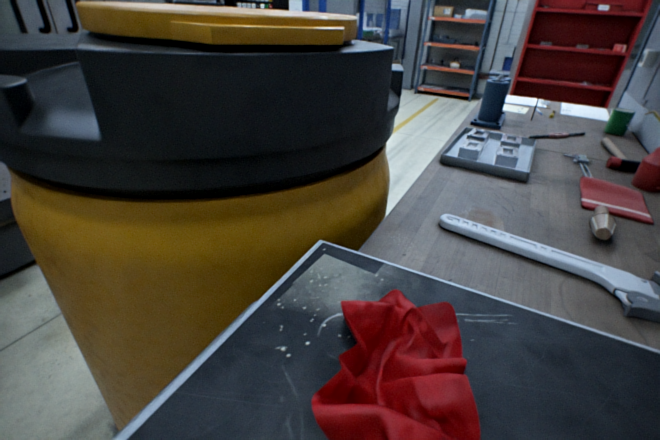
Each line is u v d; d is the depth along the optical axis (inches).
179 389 11.47
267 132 22.04
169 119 19.97
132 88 18.92
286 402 11.28
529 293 23.53
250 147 22.06
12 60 24.09
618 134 57.61
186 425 10.52
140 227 24.13
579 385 12.33
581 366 13.01
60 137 20.54
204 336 28.76
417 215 31.77
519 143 45.72
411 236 28.76
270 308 14.71
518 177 39.52
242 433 10.40
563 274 25.48
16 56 24.10
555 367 12.92
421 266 25.44
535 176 41.03
